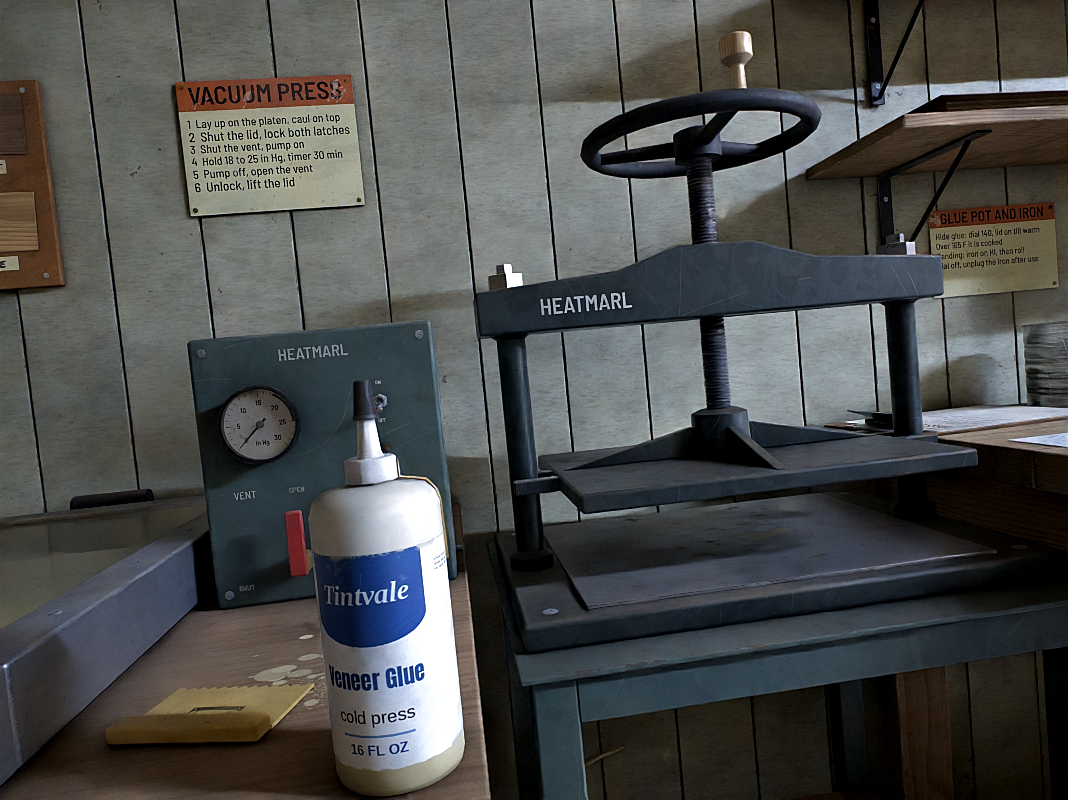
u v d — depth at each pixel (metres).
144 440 1.110
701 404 1.220
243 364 0.688
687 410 1.218
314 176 1.122
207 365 0.684
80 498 1.023
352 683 0.356
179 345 1.111
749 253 0.851
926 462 0.743
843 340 1.248
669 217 1.201
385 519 0.352
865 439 0.886
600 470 0.841
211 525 0.690
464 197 1.168
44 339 1.086
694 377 1.217
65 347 1.090
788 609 0.698
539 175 1.171
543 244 1.176
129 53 1.086
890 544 0.799
